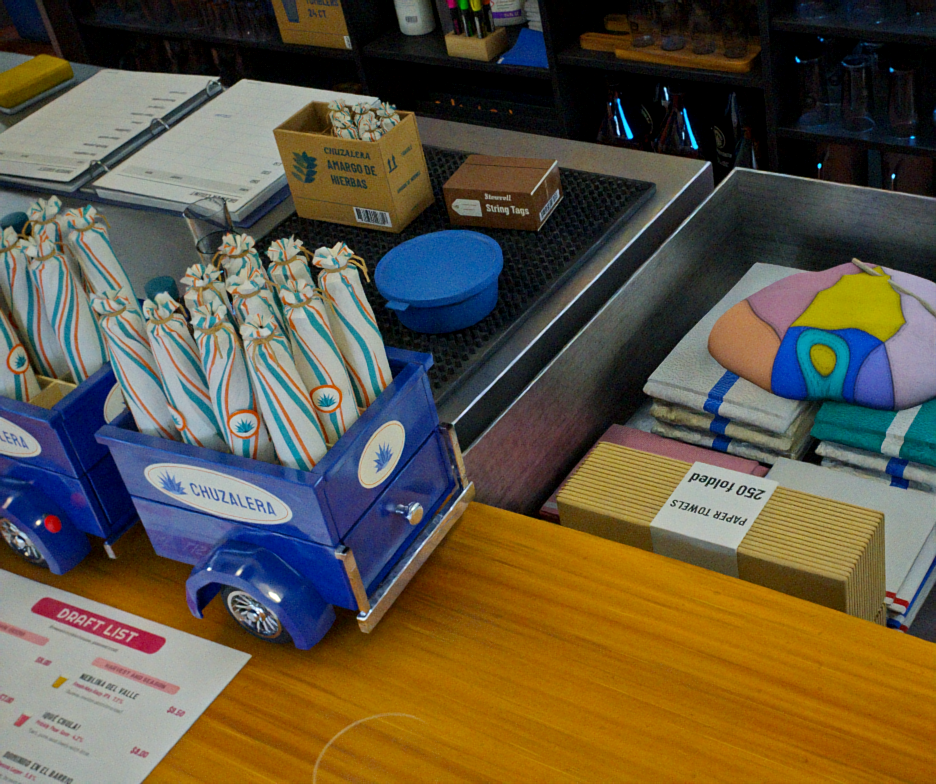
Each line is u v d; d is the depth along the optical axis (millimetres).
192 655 820
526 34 3013
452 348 1312
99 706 799
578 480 1104
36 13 4637
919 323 1273
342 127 1450
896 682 733
